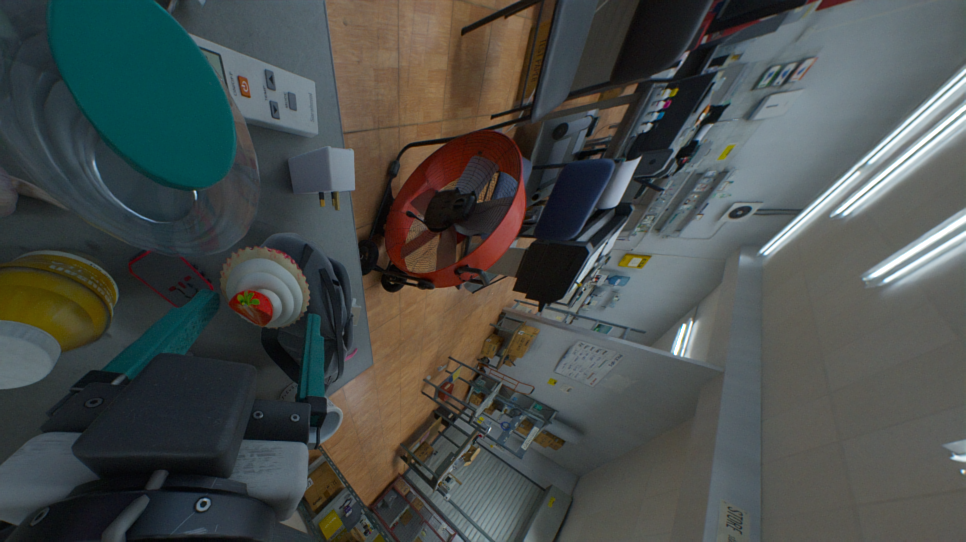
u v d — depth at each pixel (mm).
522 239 3032
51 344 124
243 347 403
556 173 2183
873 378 1569
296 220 358
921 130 2648
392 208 1224
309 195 353
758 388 2297
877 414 1436
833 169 3530
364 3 820
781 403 2019
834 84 3253
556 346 3705
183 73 50
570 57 1035
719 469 1856
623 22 1168
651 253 5321
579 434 4018
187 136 55
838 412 1618
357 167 1094
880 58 3004
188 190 70
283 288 155
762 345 2657
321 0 260
